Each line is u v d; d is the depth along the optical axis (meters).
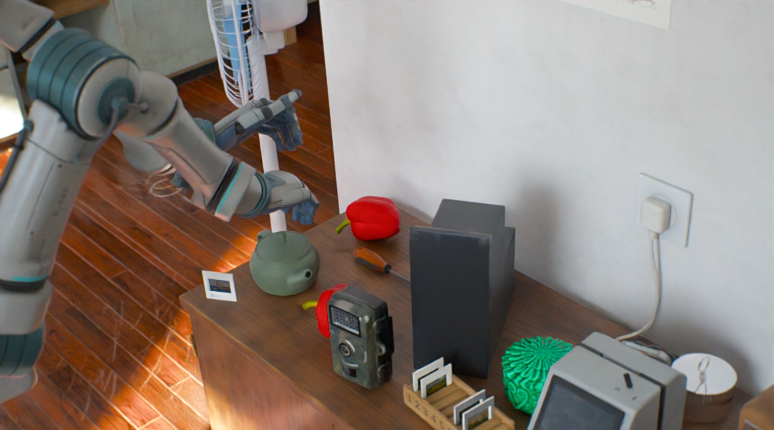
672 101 1.367
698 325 1.488
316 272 1.676
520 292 1.649
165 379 2.747
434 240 1.383
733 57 1.273
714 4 1.263
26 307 1.113
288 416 1.580
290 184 1.537
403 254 1.756
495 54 1.580
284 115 1.665
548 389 1.302
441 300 1.432
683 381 1.302
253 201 1.437
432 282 1.420
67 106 1.061
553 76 1.508
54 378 2.777
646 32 1.355
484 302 1.414
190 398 2.680
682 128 1.373
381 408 1.449
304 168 3.630
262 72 2.080
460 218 1.438
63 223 1.132
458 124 1.709
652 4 1.328
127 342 2.885
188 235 3.320
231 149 3.776
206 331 1.688
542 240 1.667
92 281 3.139
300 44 4.531
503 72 1.582
